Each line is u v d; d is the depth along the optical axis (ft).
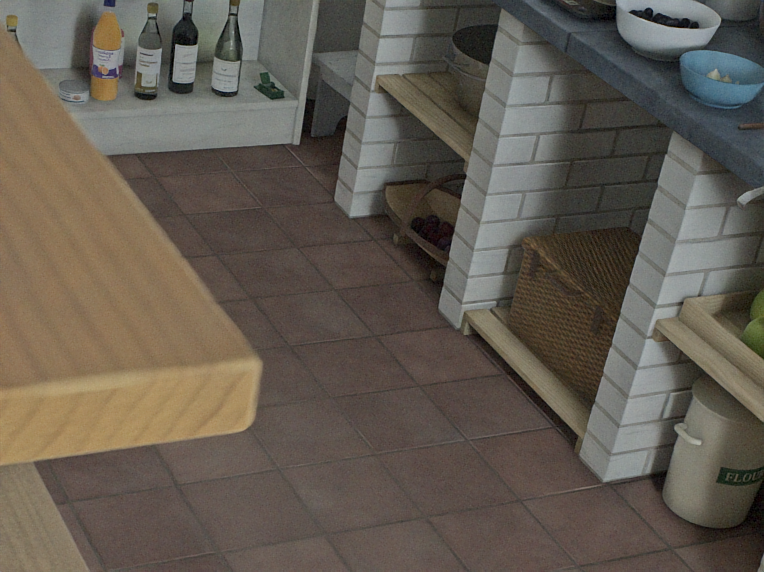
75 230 1.472
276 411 11.615
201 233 13.759
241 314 12.703
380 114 13.816
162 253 1.457
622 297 11.619
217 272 13.220
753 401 9.848
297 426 11.489
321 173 15.059
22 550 5.316
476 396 12.130
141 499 10.545
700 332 10.422
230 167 14.917
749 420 10.562
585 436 11.478
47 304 1.357
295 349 12.365
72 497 10.468
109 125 14.619
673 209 10.217
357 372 12.200
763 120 9.776
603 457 11.314
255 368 1.333
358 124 13.921
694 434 10.823
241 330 12.499
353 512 10.720
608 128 12.327
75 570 5.266
